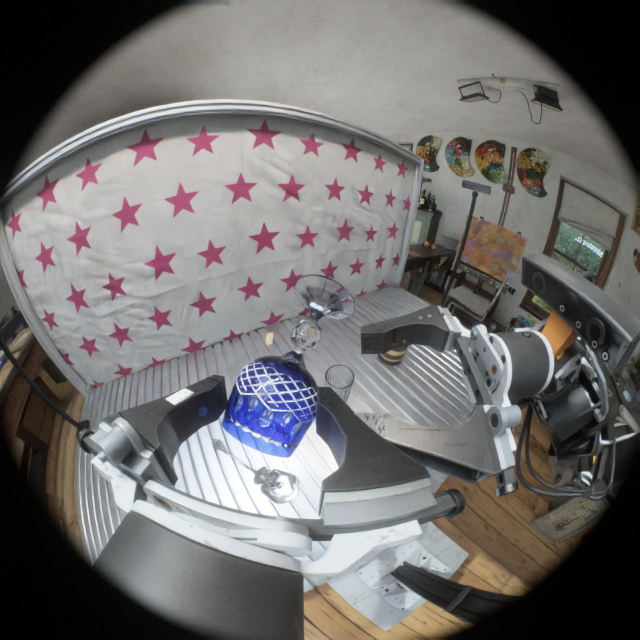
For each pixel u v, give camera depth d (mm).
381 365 556
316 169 460
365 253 773
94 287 241
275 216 485
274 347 590
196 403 88
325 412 96
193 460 276
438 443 67
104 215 192
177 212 322
